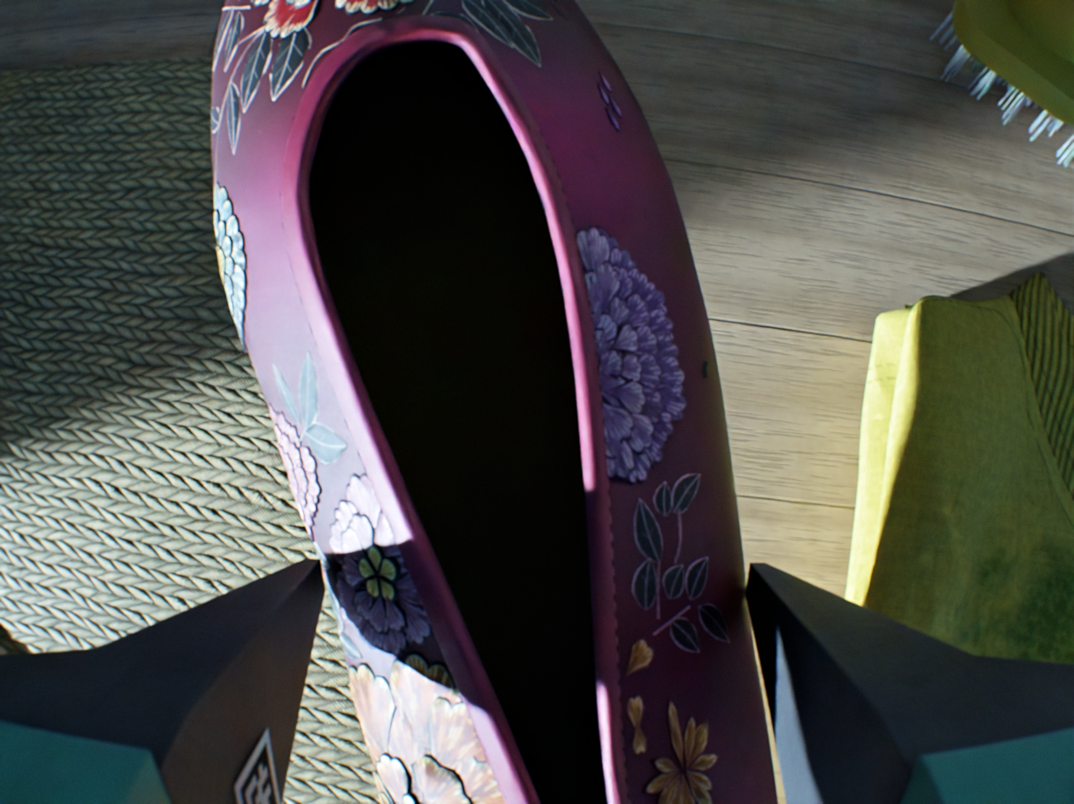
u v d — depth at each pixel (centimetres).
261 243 11.9
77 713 6.6
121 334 19.4
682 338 12.4
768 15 20.9
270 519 18.4
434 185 14.5
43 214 20.2
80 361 19.3
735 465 18.6
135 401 19.0
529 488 13.8
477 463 13.9
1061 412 16.5
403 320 14.2
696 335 12.7
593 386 11.0
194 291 19.5
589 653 13.3
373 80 14.7
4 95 21.2
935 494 15.1
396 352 14.1
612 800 10.1
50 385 19.2
